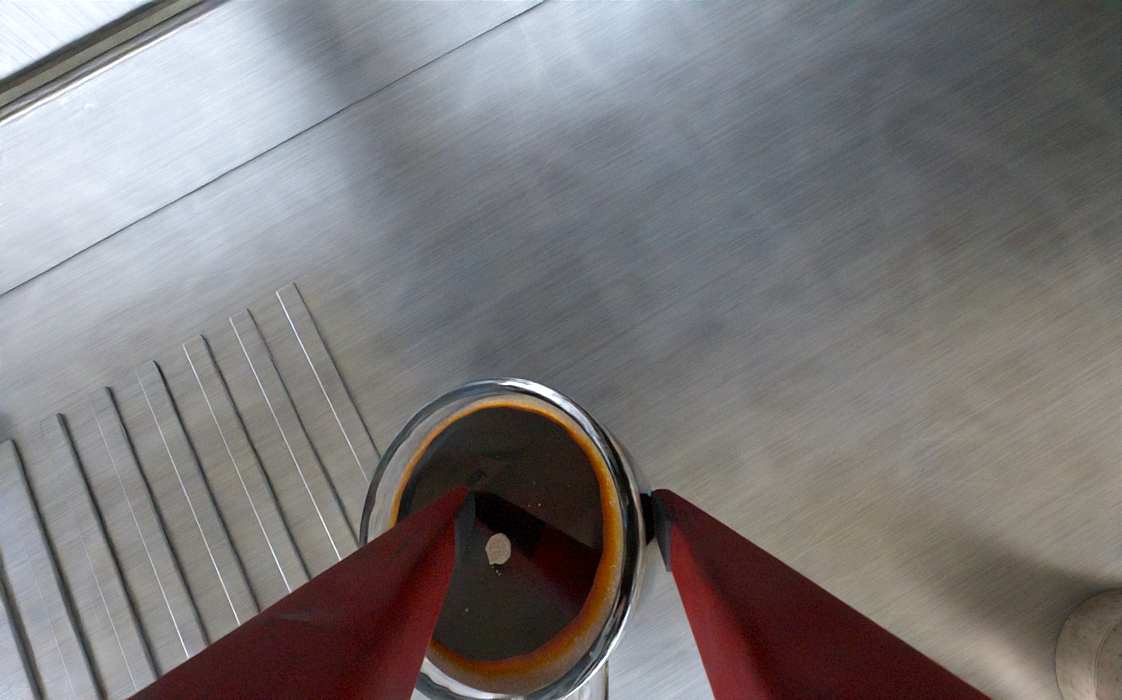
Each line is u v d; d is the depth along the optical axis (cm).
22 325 31.5
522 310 29.7
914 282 28.6
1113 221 28.5
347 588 8.9
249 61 26.8
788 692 6.4
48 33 22.5
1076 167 29.2
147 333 30.9
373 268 30.7
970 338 27.9
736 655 7.8
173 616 27.6
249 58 26.6
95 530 28.7
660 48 32.1
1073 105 29.8
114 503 29.2
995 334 27.8
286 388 29.7
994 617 25.5
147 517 28.6
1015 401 27.2
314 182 31.9
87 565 28.7
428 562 10.3
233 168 32.2
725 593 8.8
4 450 29.8
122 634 27.6
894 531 26.4
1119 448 26.5
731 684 8.0
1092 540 25.8
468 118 32.1
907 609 25.8
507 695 13.2
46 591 28.2
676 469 27.6
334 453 28.9
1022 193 29.1
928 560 26.1
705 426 27.9
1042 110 29.9
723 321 28.9
